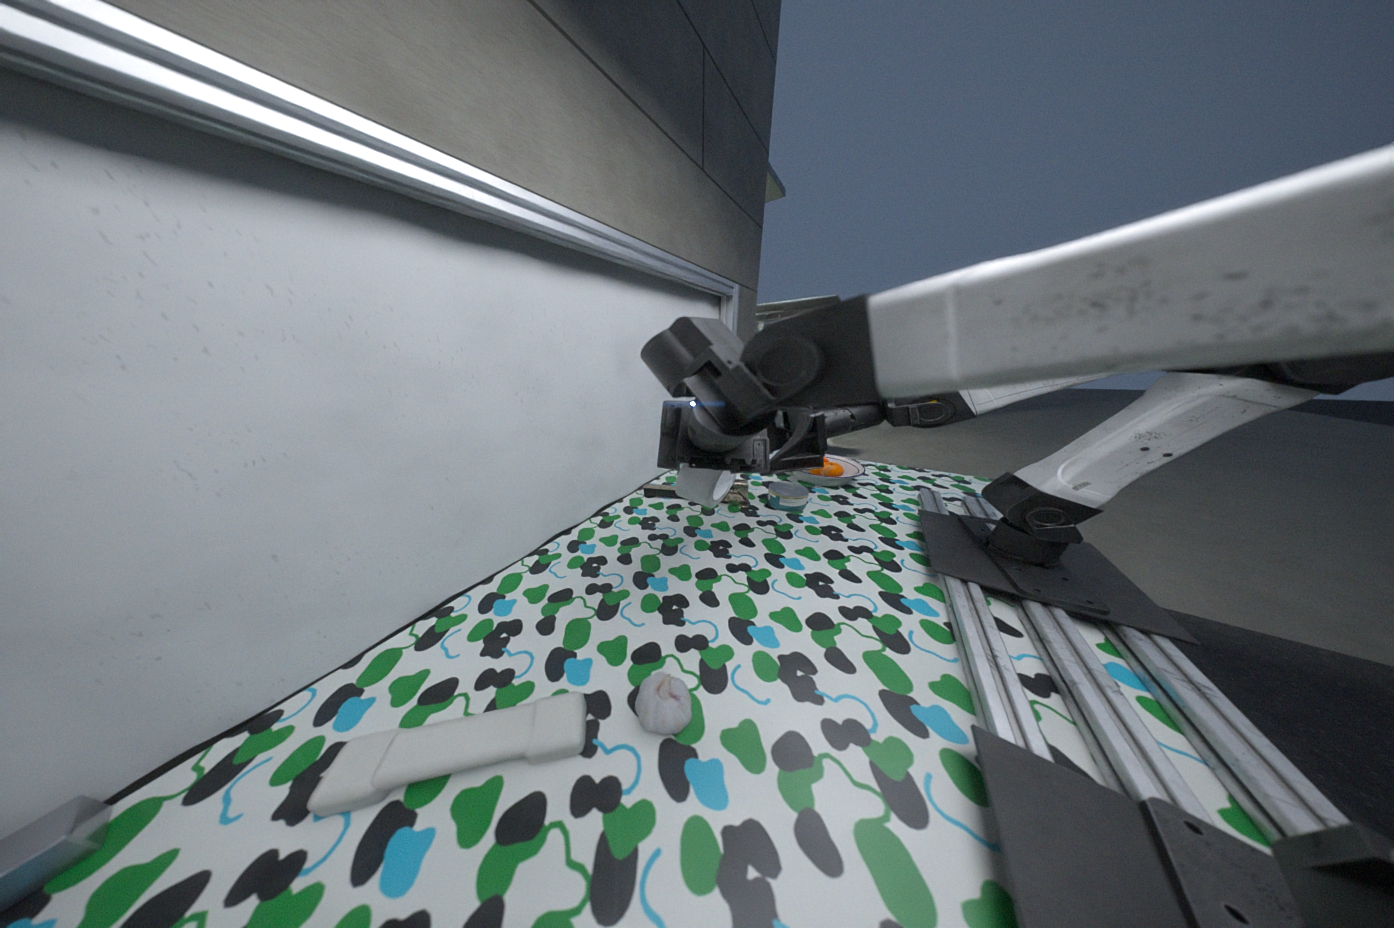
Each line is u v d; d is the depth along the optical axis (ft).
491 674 1.027
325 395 0.917
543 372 1.498
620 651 1.090
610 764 0.789
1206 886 0.518
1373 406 11.333
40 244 0.571
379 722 0.901
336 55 0.968
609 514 2.040
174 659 0.791
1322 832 0.378
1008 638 1.082
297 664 0.985
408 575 1.210
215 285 0.728
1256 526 4.598
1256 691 2.489
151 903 0.608
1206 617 3.155
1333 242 0.202
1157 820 0.590
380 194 0.910
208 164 0.687
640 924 0.565
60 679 0.680
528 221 1.147
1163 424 0.968
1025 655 1.022
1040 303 0.293
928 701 0.901
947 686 0.938
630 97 1.898
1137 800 0.652
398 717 0.912
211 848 0.675
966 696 0.910
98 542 0.675
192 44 0.570
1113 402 13.744
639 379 2.147
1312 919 0.356
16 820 0.666
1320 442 7.911
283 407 0.853
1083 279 0.273
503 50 1.319
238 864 0.652
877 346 0.382
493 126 1.350
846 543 1.642
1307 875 0.373
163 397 0.703
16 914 0.601
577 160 1.704
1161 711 0.855
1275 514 4.881
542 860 0.642
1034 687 0.926
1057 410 12.615
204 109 0.604
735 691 0.947
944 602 1.243
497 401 1.349
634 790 0.740
